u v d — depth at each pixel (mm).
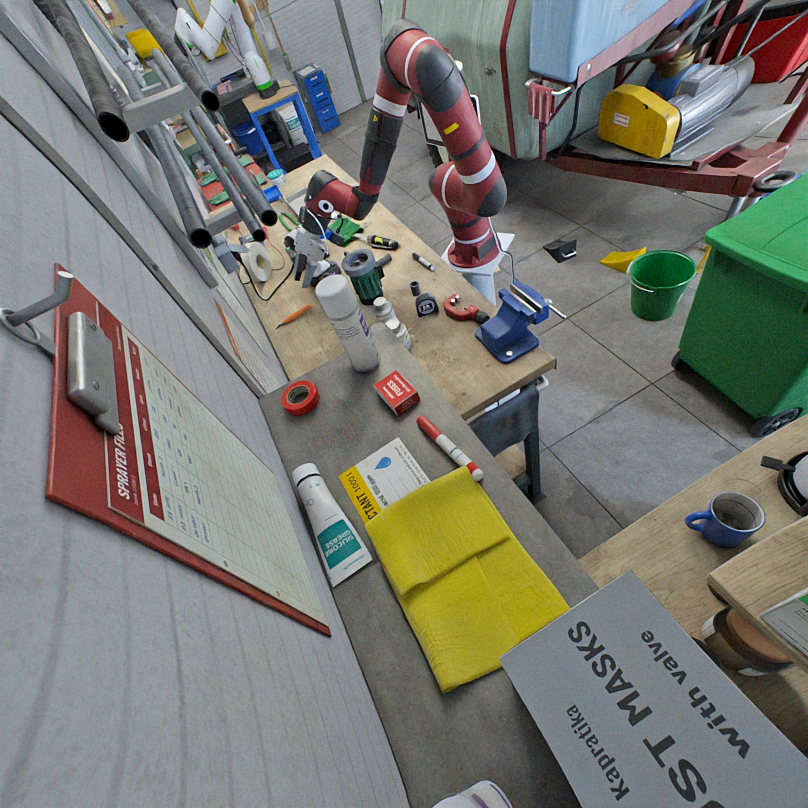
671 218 2810
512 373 1270
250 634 310
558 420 2175
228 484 412
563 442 2101
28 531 189
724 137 2251
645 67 2590
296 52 4642
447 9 2551
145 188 828
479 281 1813
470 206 1391
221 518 356
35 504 198
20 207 360
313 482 617
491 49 2313
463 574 529
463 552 539
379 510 605
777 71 2346
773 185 2084
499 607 500
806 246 1416
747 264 1495
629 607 343
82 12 2214
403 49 1073
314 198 1388
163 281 618
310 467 635
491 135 2733
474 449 626
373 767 389
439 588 527
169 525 276
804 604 388
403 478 625
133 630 210
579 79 2063
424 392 709
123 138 686
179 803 194
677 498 969
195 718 218
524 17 2145
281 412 759
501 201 1371
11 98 528
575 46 1973
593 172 2606
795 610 400
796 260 1421
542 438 2139
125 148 995
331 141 4768
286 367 1518
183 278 780
